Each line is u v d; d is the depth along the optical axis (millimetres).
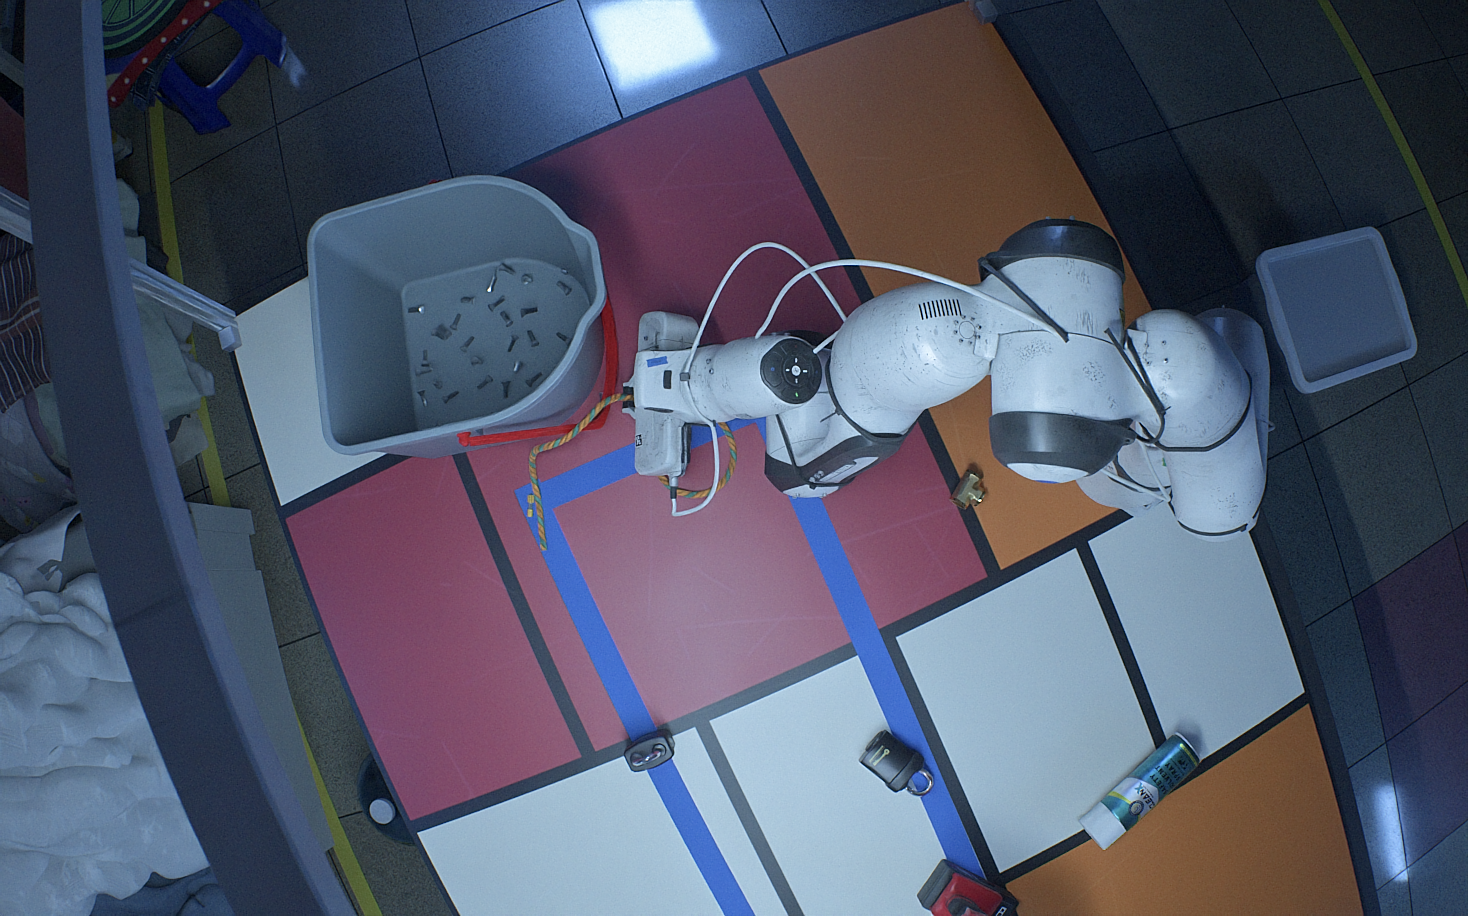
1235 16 2288
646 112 1342
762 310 1306
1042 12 2272
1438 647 2067
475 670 1243
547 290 1304
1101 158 2219
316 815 1934
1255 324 924
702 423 1104
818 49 1357
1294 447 2133
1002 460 747
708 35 2250
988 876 1210
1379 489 2121
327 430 1017
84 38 263
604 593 1258
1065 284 715
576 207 1323
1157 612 1258
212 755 233
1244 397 786
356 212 1051
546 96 2228
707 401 1050
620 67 2238
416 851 2000
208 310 1205
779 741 1235
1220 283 2183
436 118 2222
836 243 1319
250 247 2179
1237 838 1214
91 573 1408
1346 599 2085
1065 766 1231
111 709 1286
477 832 1214
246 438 2118
